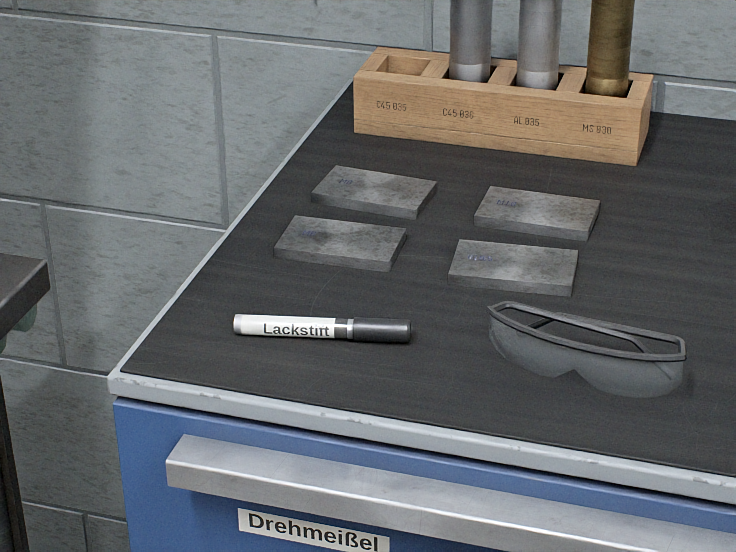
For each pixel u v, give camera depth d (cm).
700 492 96.2
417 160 137.7
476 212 126.2
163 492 111.1
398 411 102.3
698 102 149.3
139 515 113.1
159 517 112.5
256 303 115.3
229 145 168.9
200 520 111.4
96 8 165.2
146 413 107.6
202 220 175.3
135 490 111.9
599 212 128.1
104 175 176.3
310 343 110.1
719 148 139.3
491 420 101.2
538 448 98.9
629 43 134.2
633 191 131.6
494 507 99.7
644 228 125.5
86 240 182.1
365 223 126.8
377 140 141.7
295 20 158.5
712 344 109.4
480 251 120.2
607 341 109.9
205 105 167.2
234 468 103.8
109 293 185.2
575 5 148.2
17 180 180.7
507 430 100.2
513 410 102.2
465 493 101.0
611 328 105.5
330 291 116.8
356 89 140.8
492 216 125.5
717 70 147.1
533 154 138.6
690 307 114.0
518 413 101.9
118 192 177.0
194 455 105.2
